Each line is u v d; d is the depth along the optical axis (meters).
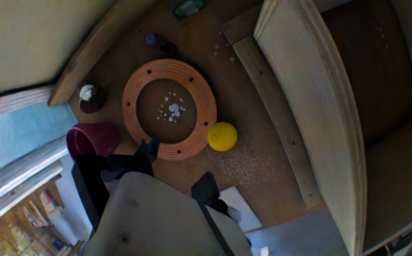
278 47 0.184
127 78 0.403
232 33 0.287
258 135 0.384
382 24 0.212
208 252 0.067
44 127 1.051
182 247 0.061
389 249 0.575
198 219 0.087
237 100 0.367
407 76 0.228
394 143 0.259
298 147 0.335
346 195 0.152
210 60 0.349
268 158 0.399
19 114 0.853
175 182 0.484
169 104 0.404
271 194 0.433
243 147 0.402
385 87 0.264
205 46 0.340
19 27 0.147
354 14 0.231
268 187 0.427
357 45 0.256
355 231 0.141
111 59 0.393
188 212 0.087
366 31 0.236
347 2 0.226
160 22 0.338
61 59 0.329
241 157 0.413
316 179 0.346
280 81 0.288
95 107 0.415
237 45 0.293
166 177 0.485
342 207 0.180
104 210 0.064
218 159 0.428
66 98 0.453
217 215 0.108
